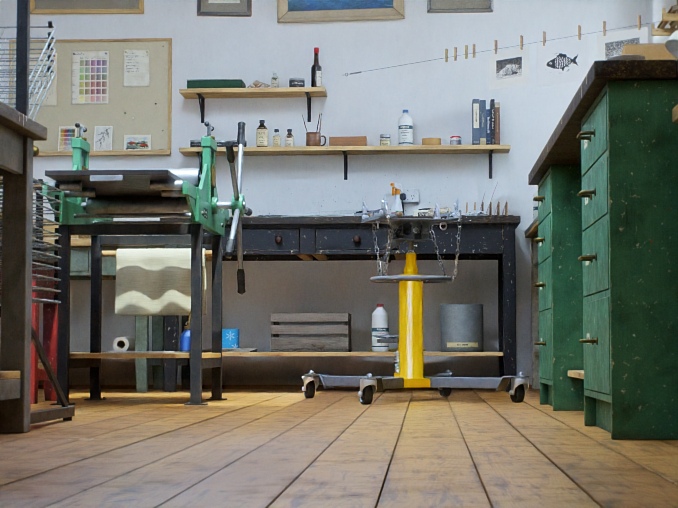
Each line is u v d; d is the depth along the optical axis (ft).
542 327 18.777
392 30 27.539
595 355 12.887
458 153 27.260
